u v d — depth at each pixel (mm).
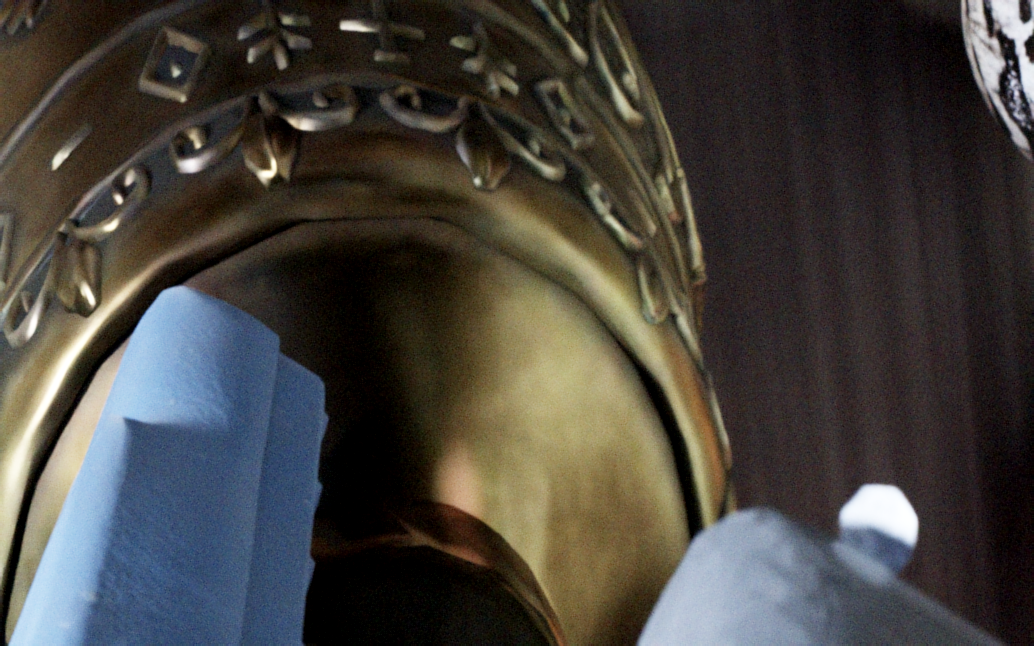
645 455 179
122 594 117
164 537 123
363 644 166
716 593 75
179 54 189
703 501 182
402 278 174
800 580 74
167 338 144
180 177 177
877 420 261
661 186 203
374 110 178
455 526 168
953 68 251
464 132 177
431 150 175
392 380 172
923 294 257
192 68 187
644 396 179
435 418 172
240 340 146
